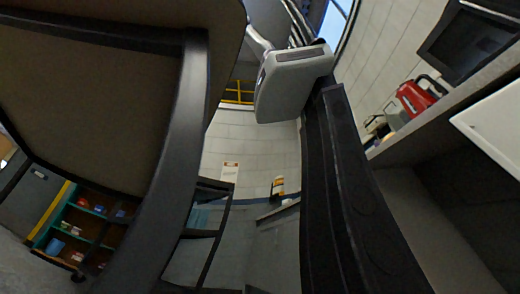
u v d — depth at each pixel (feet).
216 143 6.074
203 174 5.141
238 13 0.646
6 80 1.776
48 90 1.488
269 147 4.828
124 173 1.728
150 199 0.279
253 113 6.558
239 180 4.300
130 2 0.844
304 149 0.865
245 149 5.313
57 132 1.847
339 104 0.639
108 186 2.210
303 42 1.507
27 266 1.820
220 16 0.686
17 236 4.270
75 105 1.417
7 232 4.121
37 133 2.150
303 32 1.419
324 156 0.482
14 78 1.669
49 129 1.900
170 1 0.760
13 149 23.885
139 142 1.303
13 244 3.066
